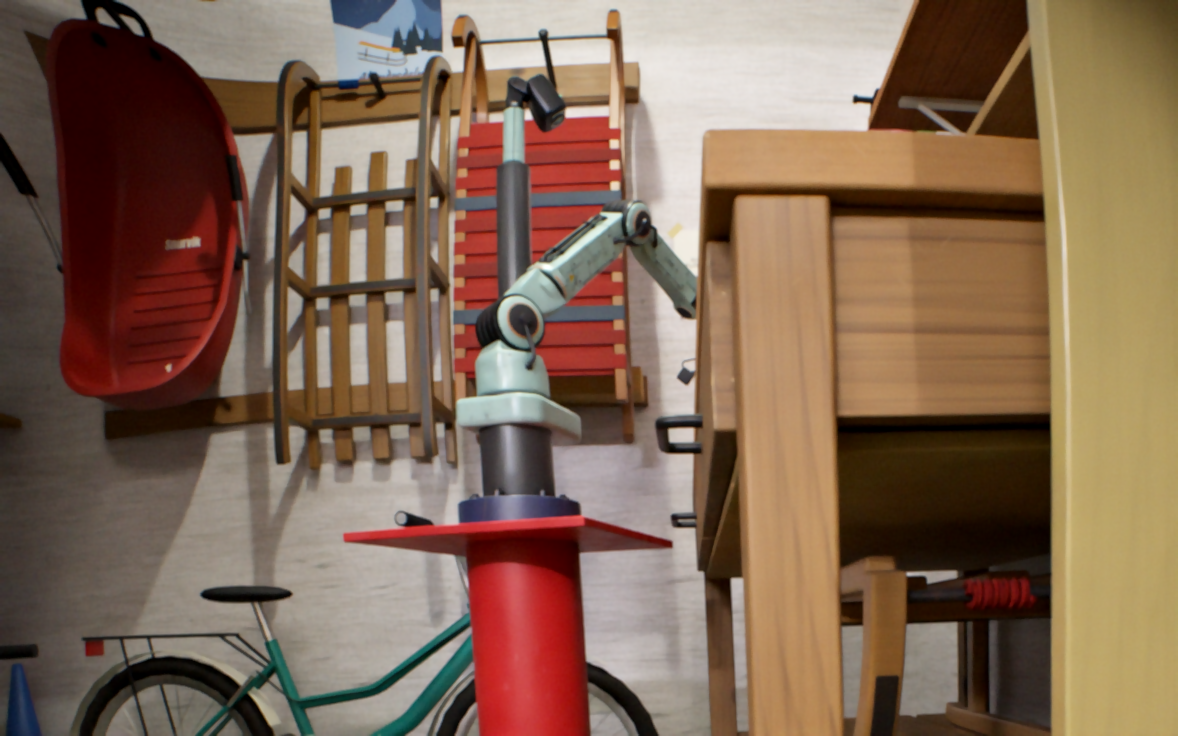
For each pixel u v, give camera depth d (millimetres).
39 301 2097
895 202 480
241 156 2103
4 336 2099
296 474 2211
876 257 487
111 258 1986
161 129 1976
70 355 1835
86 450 2148
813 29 2197
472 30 1871
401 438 2226
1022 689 1676
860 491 683
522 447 1263
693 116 2200
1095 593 386
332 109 2091
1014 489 704
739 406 488
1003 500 766
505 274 1357
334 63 2098
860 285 488
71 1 2049
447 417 2139
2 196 2071
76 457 2147
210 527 2204
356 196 2081
